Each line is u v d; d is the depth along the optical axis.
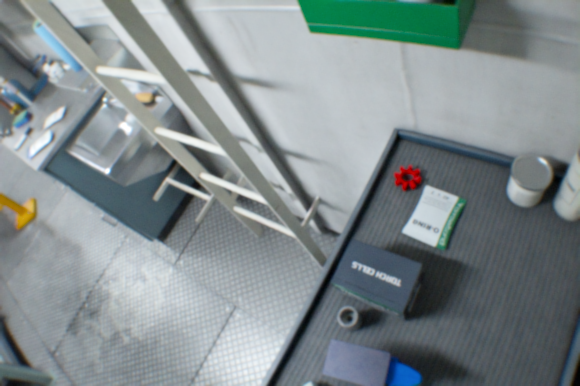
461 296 0.583
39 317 2.172
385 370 0.491
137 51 1.138
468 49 0.517
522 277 0.559
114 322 1.940
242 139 1.350
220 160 1.738
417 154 0.752
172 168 1.980
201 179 1.435
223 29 0.804
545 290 0.533
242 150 0.996
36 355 2.018
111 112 1.518
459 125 0.677
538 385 0.469
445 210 0.659
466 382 0.513
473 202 0.656
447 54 0.549
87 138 1.472
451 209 0.657
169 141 1.252
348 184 1.206
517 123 0.585
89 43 1.278
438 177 0.708
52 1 1.109
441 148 0.737
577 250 0.542
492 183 0.660
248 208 2.016
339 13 0.473
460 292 0.586
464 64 0.546
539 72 0.474
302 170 1.310
